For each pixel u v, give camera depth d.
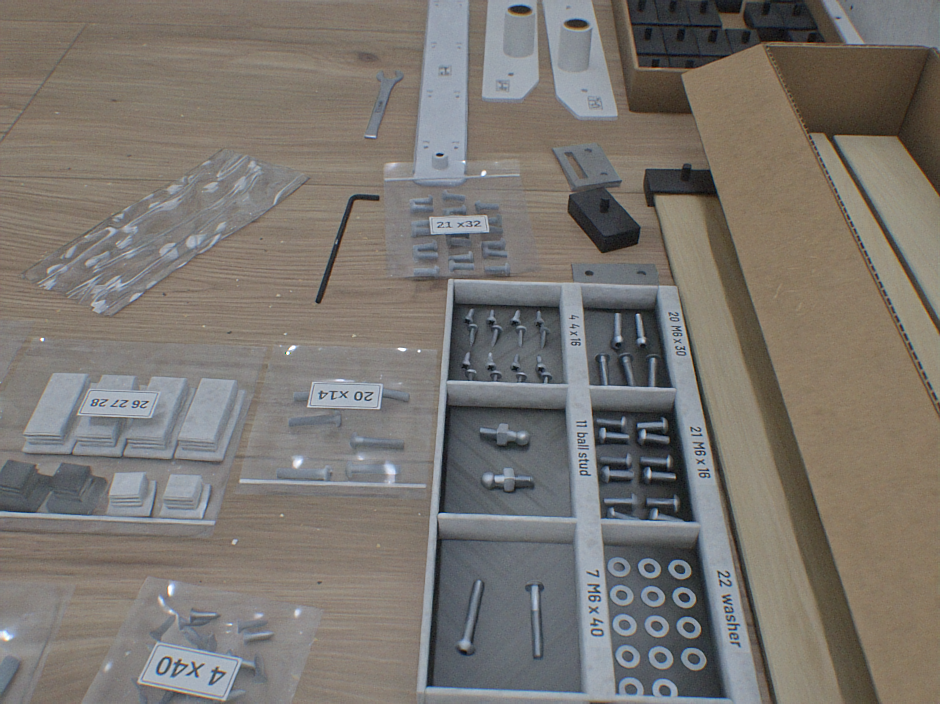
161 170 0.822
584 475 0.546
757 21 1.012
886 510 0.427
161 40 1.006
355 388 0.595
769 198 0.608
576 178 0.813
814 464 0.459
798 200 0.595
